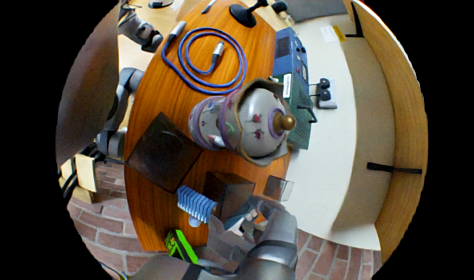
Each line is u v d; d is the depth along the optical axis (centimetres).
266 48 32.8
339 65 35.3
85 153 20.3
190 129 17.7
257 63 30.7
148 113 15.3
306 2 26.6
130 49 45.3
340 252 18.3
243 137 10.0
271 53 34.9
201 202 17.0
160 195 17.8
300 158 49.4
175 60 16.4
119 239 10.4
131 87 23.0
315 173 42.8
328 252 21.2
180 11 49.6
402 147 9.3
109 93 9.5
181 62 16.9
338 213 30.3
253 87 11.7
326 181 38.3
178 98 18.6
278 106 10.8
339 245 22.7
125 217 20.5
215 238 9.4
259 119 9.3
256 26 28.2
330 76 40.0
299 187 47.0
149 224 15.4
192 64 18.9
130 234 15.6
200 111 15.7
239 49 25.6
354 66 28.7
